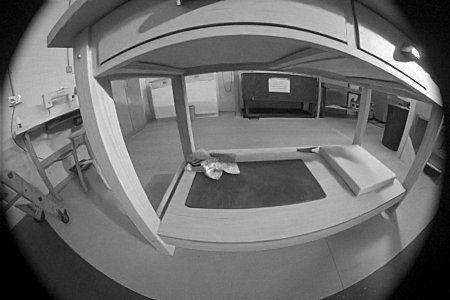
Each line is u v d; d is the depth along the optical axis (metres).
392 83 0.198
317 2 0.095
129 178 0.310
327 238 0.427
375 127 1.731
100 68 0.169
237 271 0.397
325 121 2.088
